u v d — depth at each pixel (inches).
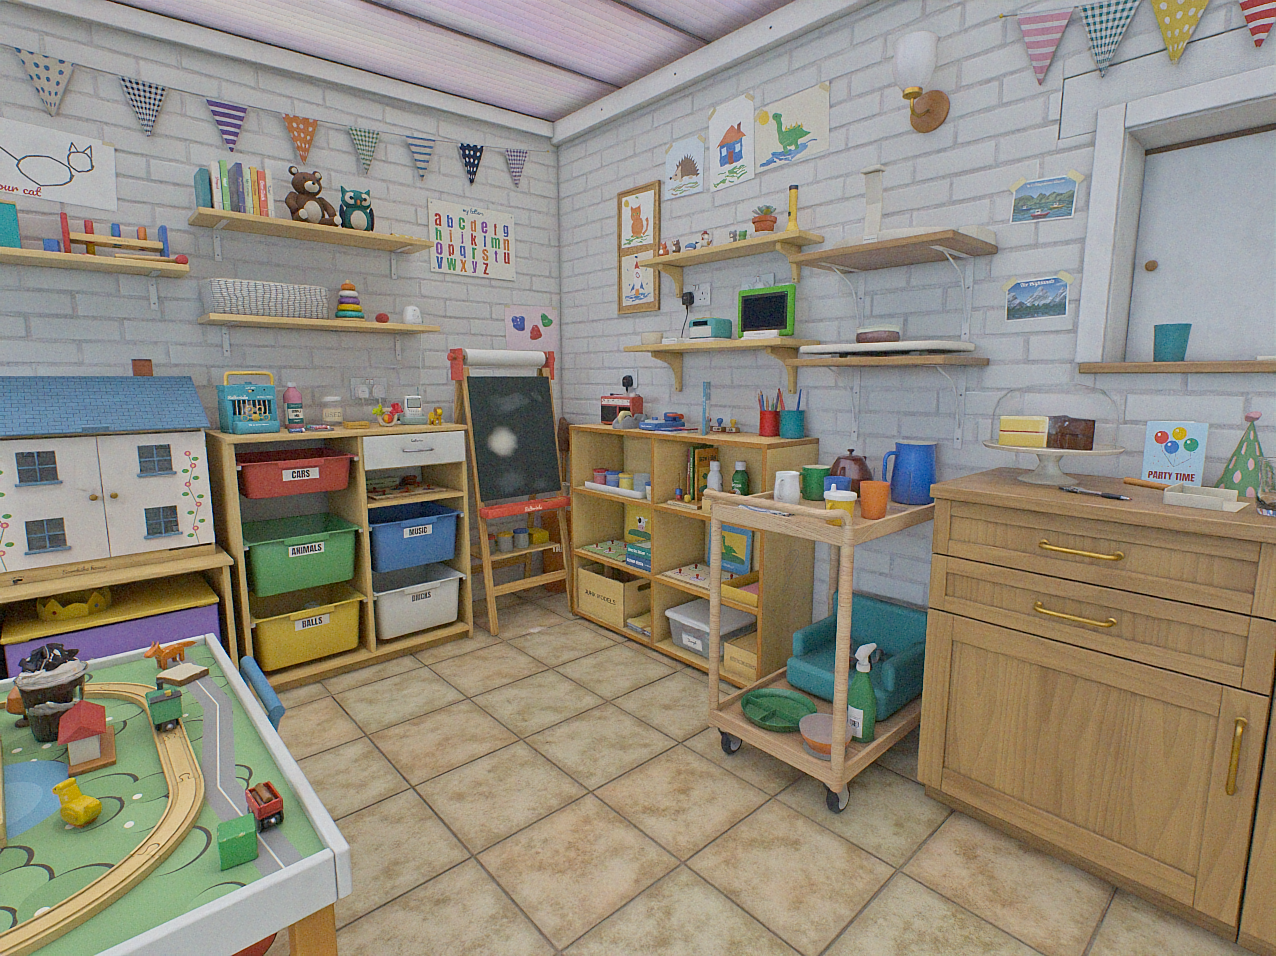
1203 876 47.13
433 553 98.84
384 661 95.68
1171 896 48.68
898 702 70.62
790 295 82.04
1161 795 48.79
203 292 85.73
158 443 76.29
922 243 63.58
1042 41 63.44
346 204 94.32
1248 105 53.99
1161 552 47.41
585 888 53.19
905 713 71.33
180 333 86.83
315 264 97.11
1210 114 55.84
